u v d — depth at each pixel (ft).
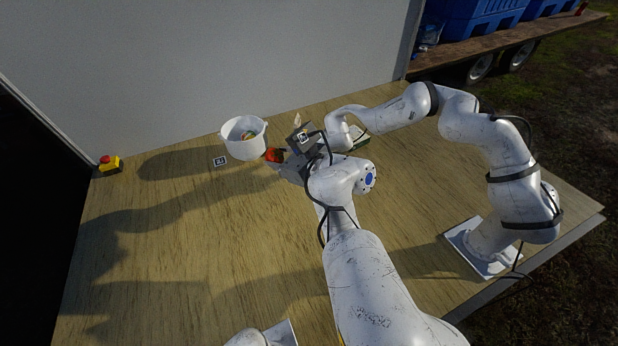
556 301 4.519
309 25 3.723
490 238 2.355
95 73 2.976
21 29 2.475
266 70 3.905
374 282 0.762
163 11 2.865
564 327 4.247
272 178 3.468
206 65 3.465
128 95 3.291
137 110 3.466
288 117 4.498
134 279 2.546
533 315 4.365
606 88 9.624
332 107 4.688
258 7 3.264
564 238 2.735
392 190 3.260
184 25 3.043
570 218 2.896
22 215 5.093
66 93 2.984
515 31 9.086
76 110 3.147
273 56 3.802
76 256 2.740
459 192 3.206
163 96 3.492
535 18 9.796
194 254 2.717
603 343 4.084
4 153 4.647
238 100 4.043
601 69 10.741
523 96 9.344
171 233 2.907
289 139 1.625
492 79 10.371
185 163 3.730
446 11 8.113
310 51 4.017
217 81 3.684
